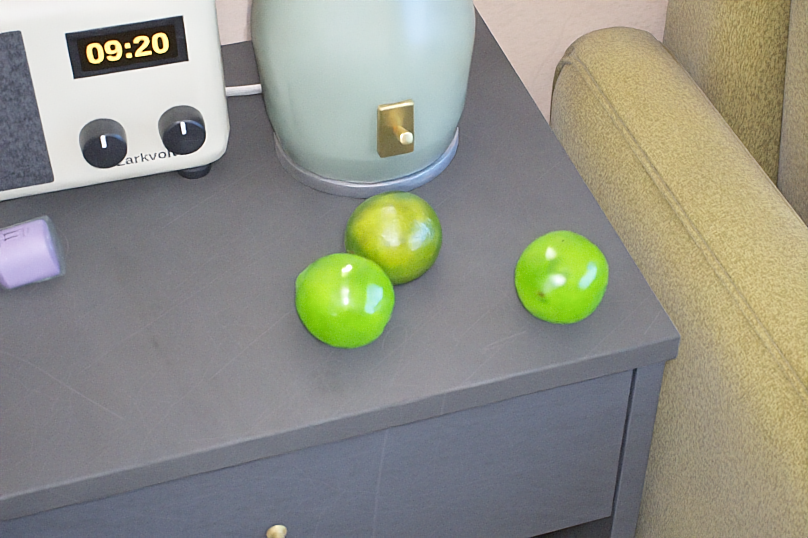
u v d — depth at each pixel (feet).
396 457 2.682
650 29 3.770
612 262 2.808
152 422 2.520
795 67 3.129
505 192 2.962
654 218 3.153
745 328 2.868
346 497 2.717
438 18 2.724
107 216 2.915
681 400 3.145
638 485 2.989
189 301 2.737
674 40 3.513
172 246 2.849
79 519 2.528
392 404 2.549
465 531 2.910
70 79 2.705
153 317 2.706
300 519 2.719
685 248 3.053
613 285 2.762
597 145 3.368
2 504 2.413
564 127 3.519
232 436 2.496
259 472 2.591
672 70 3.390
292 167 2.983
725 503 3.033
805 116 3.131
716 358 2.919
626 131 3.283
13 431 2.507
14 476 2.435
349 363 2.618
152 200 2.950
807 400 2.697
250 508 2.652
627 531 3.094
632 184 3.233
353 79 2.712
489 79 3.246
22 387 2.581
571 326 2.683
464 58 2.827
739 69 3.328
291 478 2.629
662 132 3.221
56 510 2.494
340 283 2.538
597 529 3.170
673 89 3.326
